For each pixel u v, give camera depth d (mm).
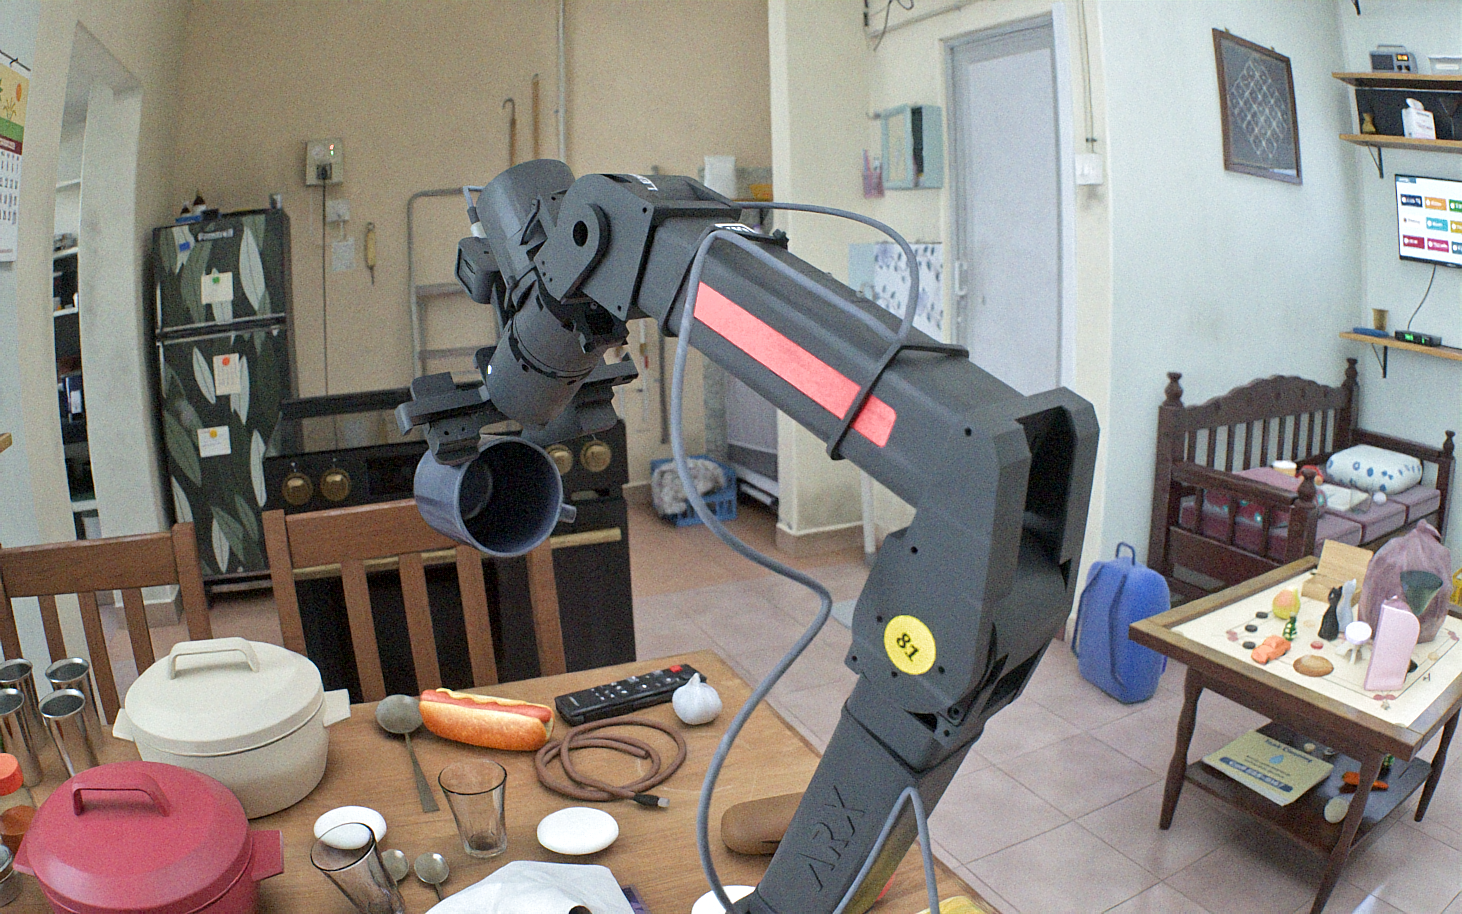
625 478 2032
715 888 321
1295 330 3018
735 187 4501
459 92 4005
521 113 4140
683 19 4345
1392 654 1376
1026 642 362
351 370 4058
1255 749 1838
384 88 3862
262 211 3194
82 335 2752
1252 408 2855
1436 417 2901
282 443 1858
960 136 3226
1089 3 2449
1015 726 2420
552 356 529
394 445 1830
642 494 4722
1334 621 1641
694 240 427
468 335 4247
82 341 2756
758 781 884
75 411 3059
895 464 367
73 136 3224
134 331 2849
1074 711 2472
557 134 4227
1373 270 3123
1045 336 2980
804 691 2696
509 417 586
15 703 739
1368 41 2826
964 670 339
